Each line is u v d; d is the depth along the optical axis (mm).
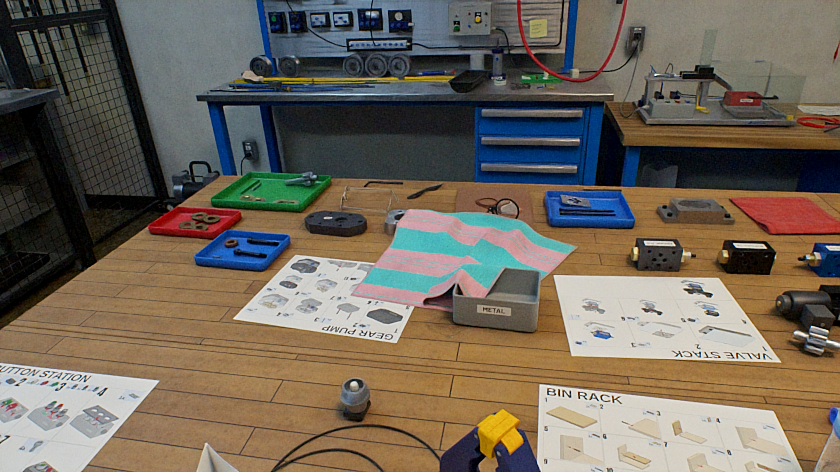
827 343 698
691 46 2515
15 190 2588
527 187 1289
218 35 2920
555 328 789
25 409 680
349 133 3047
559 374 701
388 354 752
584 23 2556
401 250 1025
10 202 2503
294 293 905
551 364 719
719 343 741
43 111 2537
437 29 2534
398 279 929
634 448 588
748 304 821
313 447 609
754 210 1108
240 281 949
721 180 2781
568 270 935
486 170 2310
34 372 746
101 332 827
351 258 1008
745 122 2162
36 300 2596
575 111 2125
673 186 2617
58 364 760
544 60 2669
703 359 713
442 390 684
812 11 2356
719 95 2592
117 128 3319
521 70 2508
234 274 972
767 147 2055
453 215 1108
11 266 2638
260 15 2668
